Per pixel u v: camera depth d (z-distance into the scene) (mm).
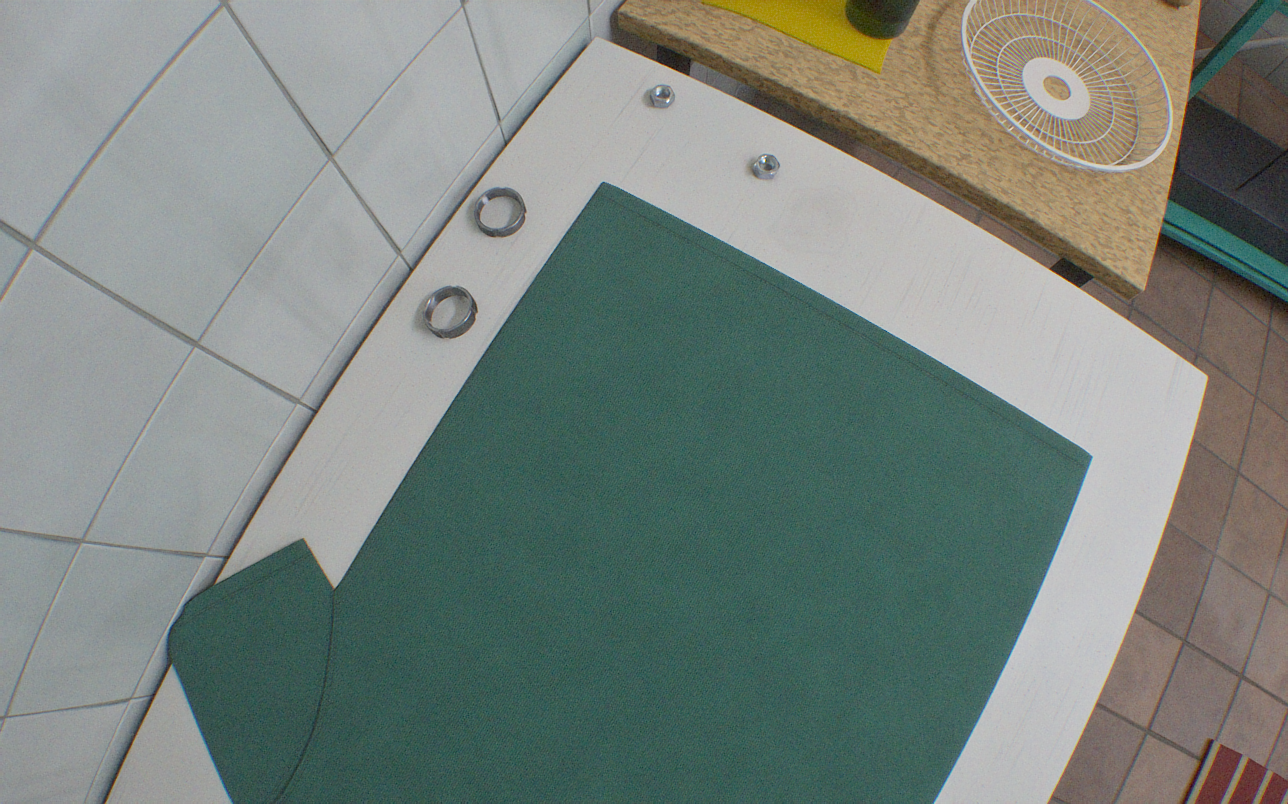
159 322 371
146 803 483
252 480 544
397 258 592
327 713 507
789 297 593
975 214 1457
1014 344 590
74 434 338
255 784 490
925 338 590
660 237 606
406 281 601
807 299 592
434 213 606
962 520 548
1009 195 627
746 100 1470
